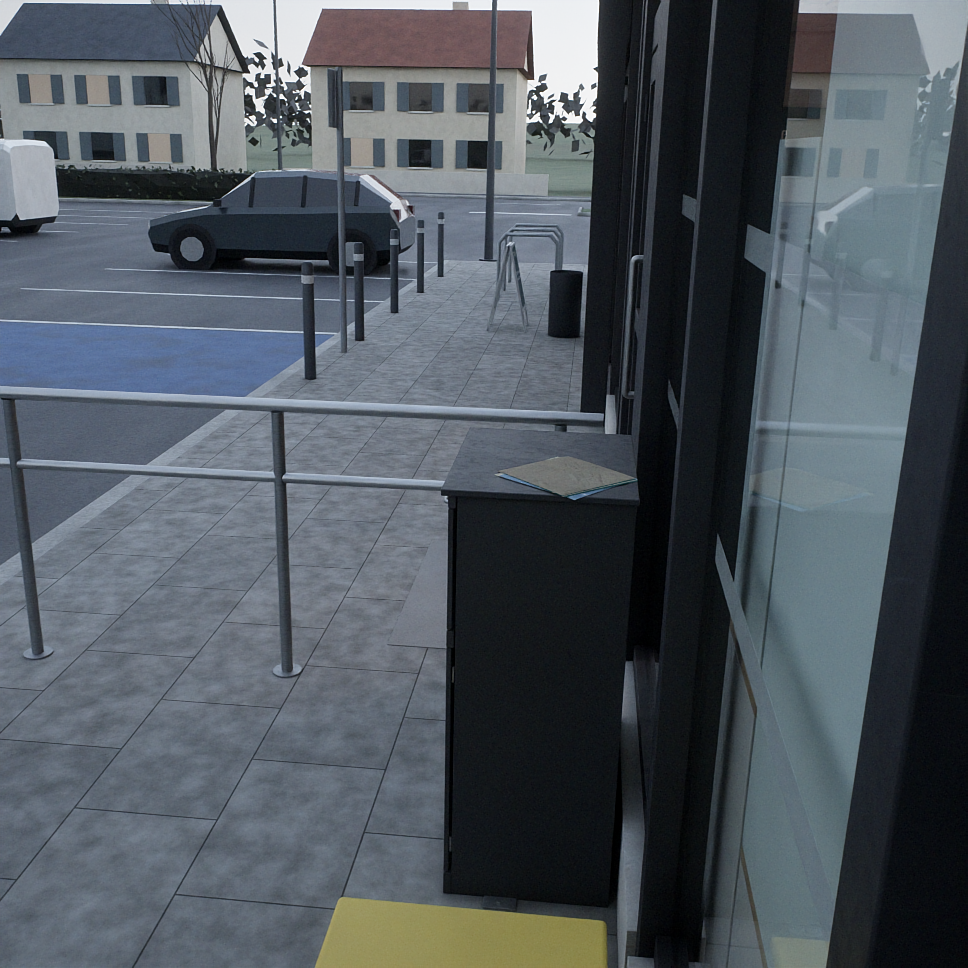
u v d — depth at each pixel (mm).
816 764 1248
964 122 467
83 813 2840
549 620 2316
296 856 2687
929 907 531
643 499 3094
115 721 3295
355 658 3737
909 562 511
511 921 1774
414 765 3096
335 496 5469
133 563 4538
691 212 2404
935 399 486
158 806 2877
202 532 4919
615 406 6469
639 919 2065
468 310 11946
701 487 1756
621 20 6241
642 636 3226
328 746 3184
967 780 508
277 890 2563
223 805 2888
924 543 491
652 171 3057
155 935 2408
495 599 2315
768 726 1222
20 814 2830
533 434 2692
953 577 478
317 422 6933
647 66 4147
